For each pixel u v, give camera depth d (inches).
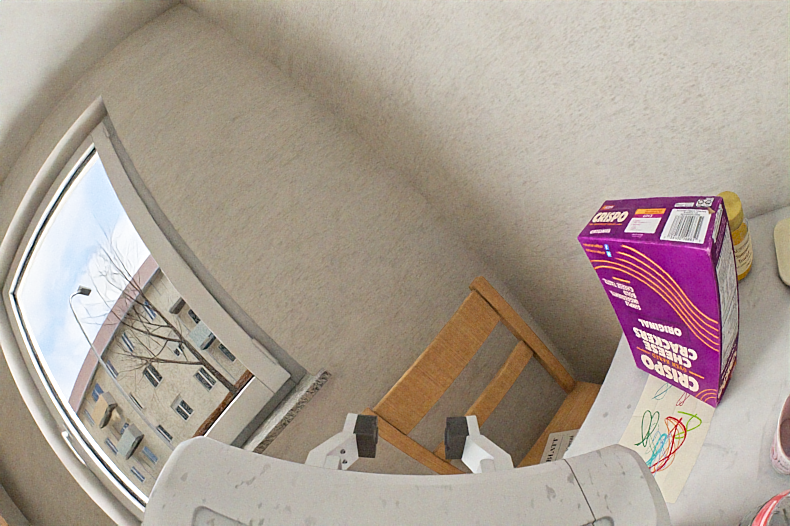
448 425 5.39
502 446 30.51
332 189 28.72
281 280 25.95
